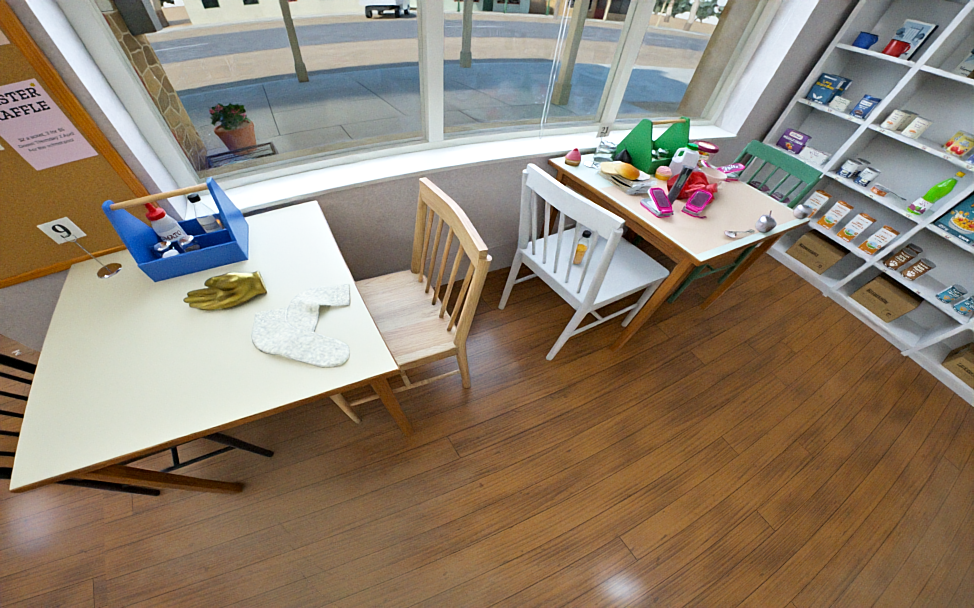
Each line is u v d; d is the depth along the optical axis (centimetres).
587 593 89.8
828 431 128.7
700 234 102.8
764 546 98.2
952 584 84.3
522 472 117.5
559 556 97.7
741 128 172.2
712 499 110.4
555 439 126.7
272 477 109.8
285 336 67.8
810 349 160.6
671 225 104.9
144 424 53.6
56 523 88.6
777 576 91.2
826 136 173.4
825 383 146.1
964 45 106.2
